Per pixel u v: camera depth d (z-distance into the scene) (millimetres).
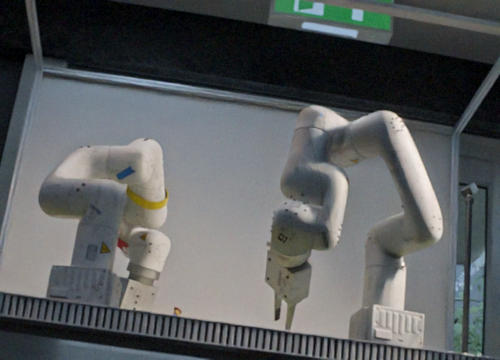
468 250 2676
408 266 2927
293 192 1804
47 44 3320
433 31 3392
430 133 3089
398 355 1715
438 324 2877
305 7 3111
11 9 3348
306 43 3455
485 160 3609
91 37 3351
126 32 3375
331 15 3115
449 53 3510
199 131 2992
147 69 3383
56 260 2800
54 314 1662
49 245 2812
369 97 3411
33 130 2927
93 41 3346
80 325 1660
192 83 3436
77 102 2975
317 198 1802
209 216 2902
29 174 2878
